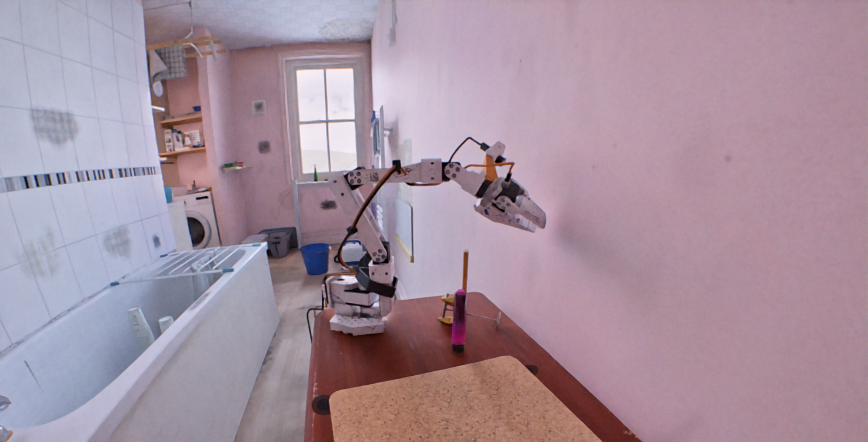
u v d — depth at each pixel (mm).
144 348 1223
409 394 370
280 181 3743
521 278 573
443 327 528
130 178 1390
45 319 851
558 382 388
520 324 594
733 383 209
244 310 1476
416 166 416
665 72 230
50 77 785
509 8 460
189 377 898
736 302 205
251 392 1435
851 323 124
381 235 496
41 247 841
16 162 703
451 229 969
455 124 823
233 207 3345
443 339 492
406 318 559
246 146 3471
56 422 463
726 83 180
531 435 306
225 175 3082
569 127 384
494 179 447
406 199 1732
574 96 362
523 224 473
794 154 146
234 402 1222
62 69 835
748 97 167
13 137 676
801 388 155
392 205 2236
